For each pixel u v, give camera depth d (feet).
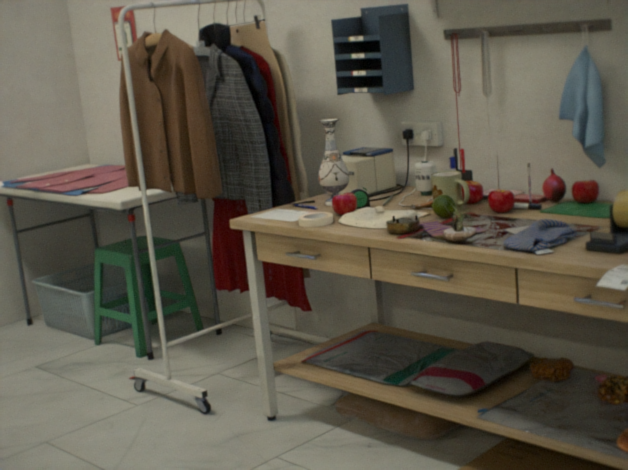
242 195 12.746
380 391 10.812
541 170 11.125
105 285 17.557
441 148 12.072
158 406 12.781
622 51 10.121
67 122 17.497
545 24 10.664
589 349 11.196
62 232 17.637
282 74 12.728
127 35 16.119
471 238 9.510
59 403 13.219
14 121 16.811
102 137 17.404
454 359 10.907
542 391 10.376
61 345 15.655
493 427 9.650
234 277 14.037
